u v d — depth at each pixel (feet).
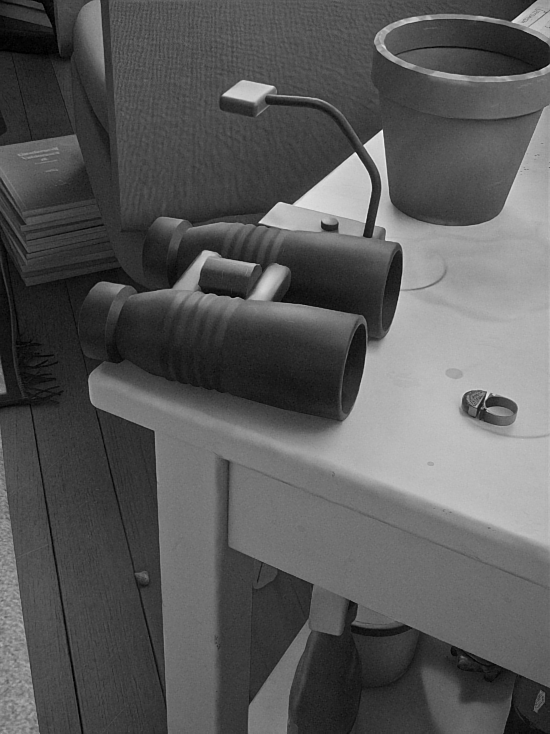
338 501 1.701
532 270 2.187
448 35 2.384
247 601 2.299
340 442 1.725
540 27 3.421
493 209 2.332
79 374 4.839
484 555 1.603
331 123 3.830
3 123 6.394
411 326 2.005
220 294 1.849
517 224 2.345
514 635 1.815
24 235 5.289
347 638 2.506
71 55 5.390
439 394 1.838
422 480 1.658
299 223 2.173
